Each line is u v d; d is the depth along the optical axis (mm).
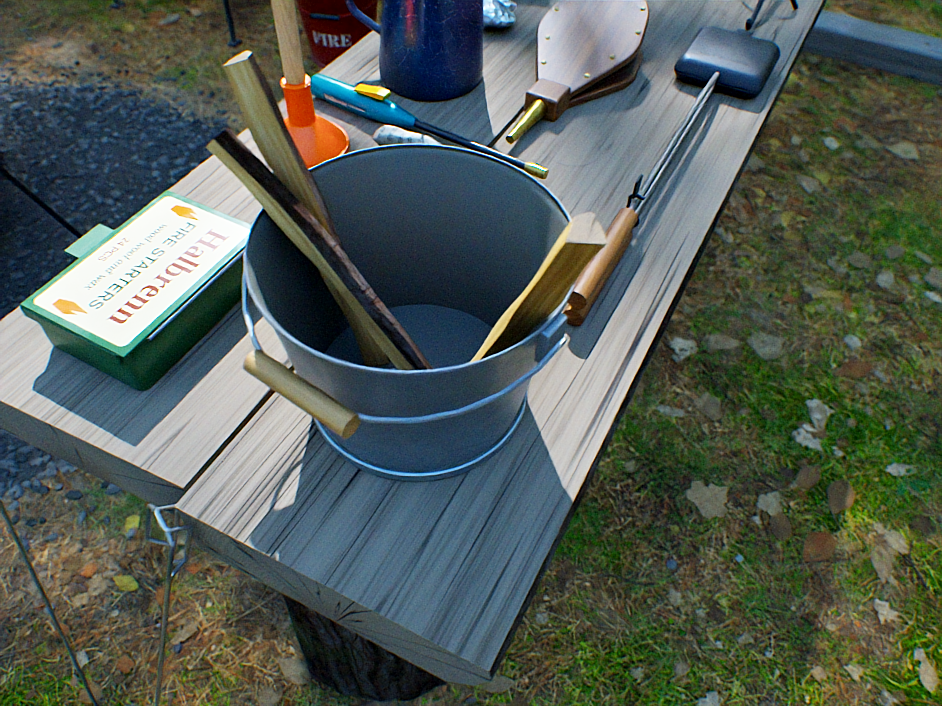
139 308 628
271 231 545
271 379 489
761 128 924
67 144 2164
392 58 913
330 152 844
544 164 858
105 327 614
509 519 570
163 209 710
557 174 846
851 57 2524
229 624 1285
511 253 613
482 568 544
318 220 558
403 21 872
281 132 515
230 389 645
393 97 942
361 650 1035
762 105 944
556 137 892
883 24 2528
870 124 2295
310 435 616
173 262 664
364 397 485
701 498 1456
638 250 767
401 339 557
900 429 1571
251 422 623
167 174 2082
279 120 513
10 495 1438
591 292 674
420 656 549
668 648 1273
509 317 482
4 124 2222
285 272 571
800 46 1044
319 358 462
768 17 1095
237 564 608
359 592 531
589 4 969
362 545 554
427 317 684
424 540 558
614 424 636
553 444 614
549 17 969
